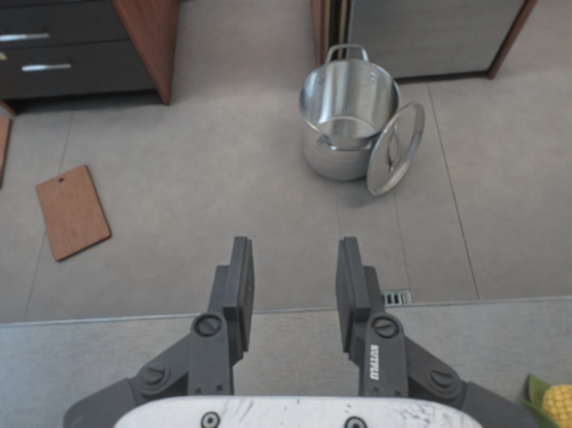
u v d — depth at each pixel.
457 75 1.579
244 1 1.852
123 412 0.118
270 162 1.478
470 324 0.355
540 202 1.332
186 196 1.445
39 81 1.488
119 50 1.368
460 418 0.102
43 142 1.598
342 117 1.536
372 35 1.355
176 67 1.713
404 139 1.317
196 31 1.795
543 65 1.566
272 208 1.399
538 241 1.278
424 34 1.359
